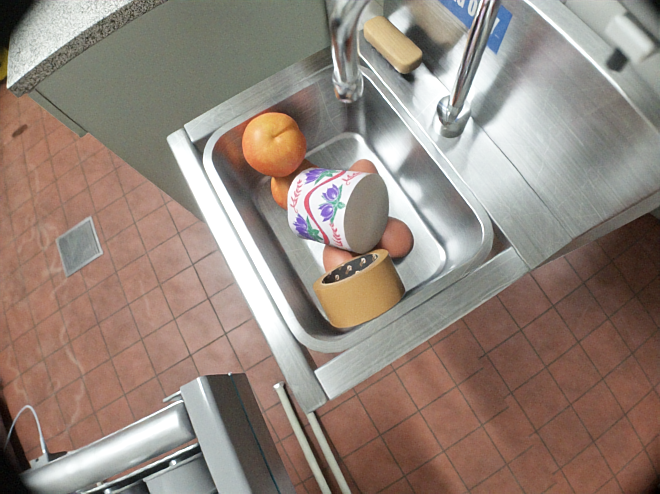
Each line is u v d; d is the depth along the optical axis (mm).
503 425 1083
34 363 1251
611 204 297
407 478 1063
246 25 640
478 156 409
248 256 397
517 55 304
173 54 608
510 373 1125
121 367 1225
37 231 1413
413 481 1059
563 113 294
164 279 1305
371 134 543
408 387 1139
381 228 462
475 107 408
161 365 1217
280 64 771
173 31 570
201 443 450
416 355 1165
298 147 430
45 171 1498
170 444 456
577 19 251
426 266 509
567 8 255
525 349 1142
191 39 603
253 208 533
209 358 1212
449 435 1089
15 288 1347
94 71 546
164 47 586
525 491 1020
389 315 367
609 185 289
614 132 256
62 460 459
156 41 568
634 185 263
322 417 1134
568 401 1084
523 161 383
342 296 365
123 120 665
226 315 1250
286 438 1123
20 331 1292
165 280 1303
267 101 453
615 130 254
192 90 702
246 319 1241
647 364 1088
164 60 608
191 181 428
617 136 255
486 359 1144
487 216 388
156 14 527
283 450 1113
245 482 432
